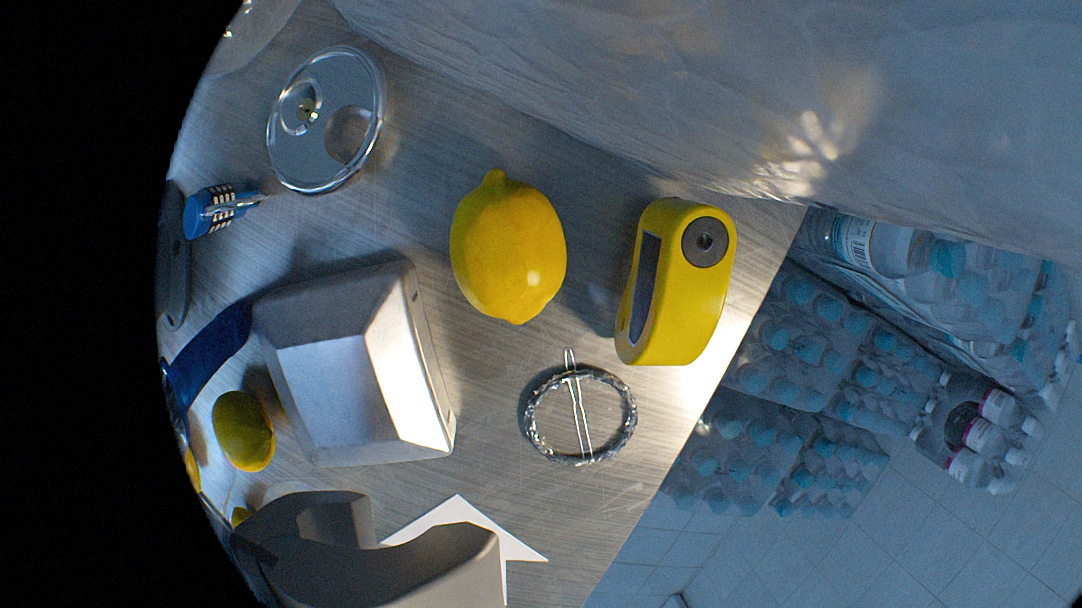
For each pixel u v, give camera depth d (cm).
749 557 136.4
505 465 24.5
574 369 24.4
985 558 67.3
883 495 105.5
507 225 16.5
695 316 19.2
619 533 29.2
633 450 27.4
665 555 143.0
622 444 26.4
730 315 27.2
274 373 14.8
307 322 15.0
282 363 14.4
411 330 17.9
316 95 13.3
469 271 16.6
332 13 13.7
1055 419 67.9
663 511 135.5
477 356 22.3
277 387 15.1
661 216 19.2
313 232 17.1
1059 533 50.3
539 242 17.3
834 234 40.0
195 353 9.4
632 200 23.1
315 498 11.0
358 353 16.0
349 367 15.9
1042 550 52.4
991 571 63.2
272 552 5.5
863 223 36.6
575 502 27.1
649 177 23.1
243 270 15.3
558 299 23.1
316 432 15.7
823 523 118.6
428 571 9.3
